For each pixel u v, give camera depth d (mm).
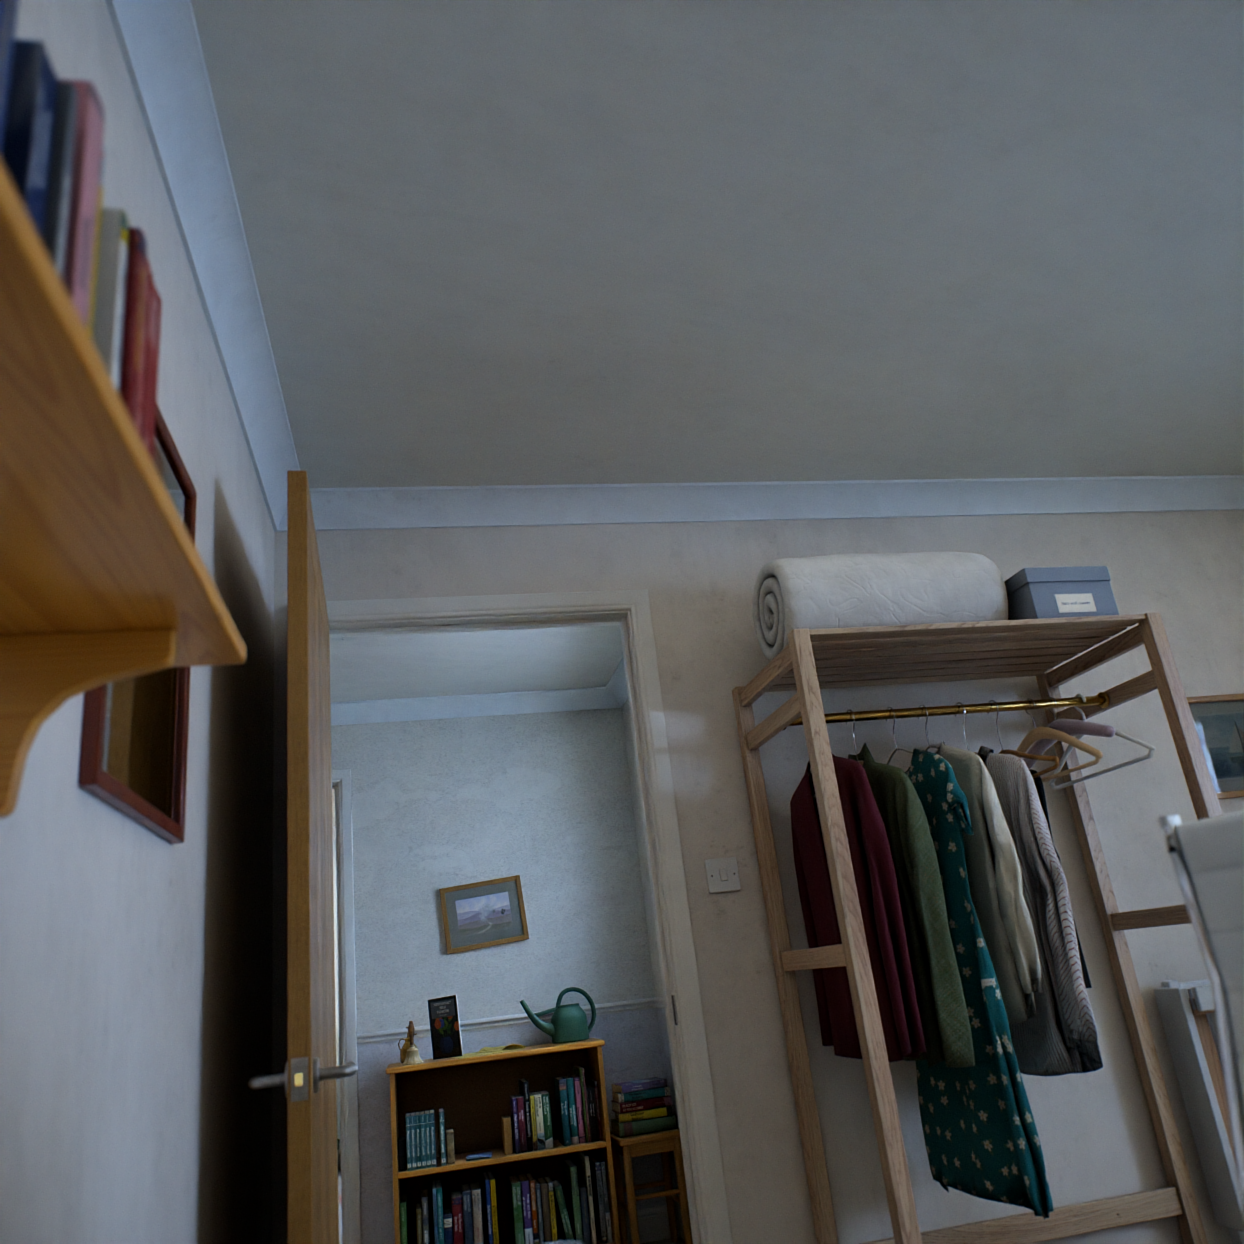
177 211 1613
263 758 2341
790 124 1695
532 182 1753
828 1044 2434
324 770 2192
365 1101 4111
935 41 1571
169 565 732
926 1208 2414
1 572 713
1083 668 2763
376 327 2079
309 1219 1466
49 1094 927
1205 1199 2540
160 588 769
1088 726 2479
